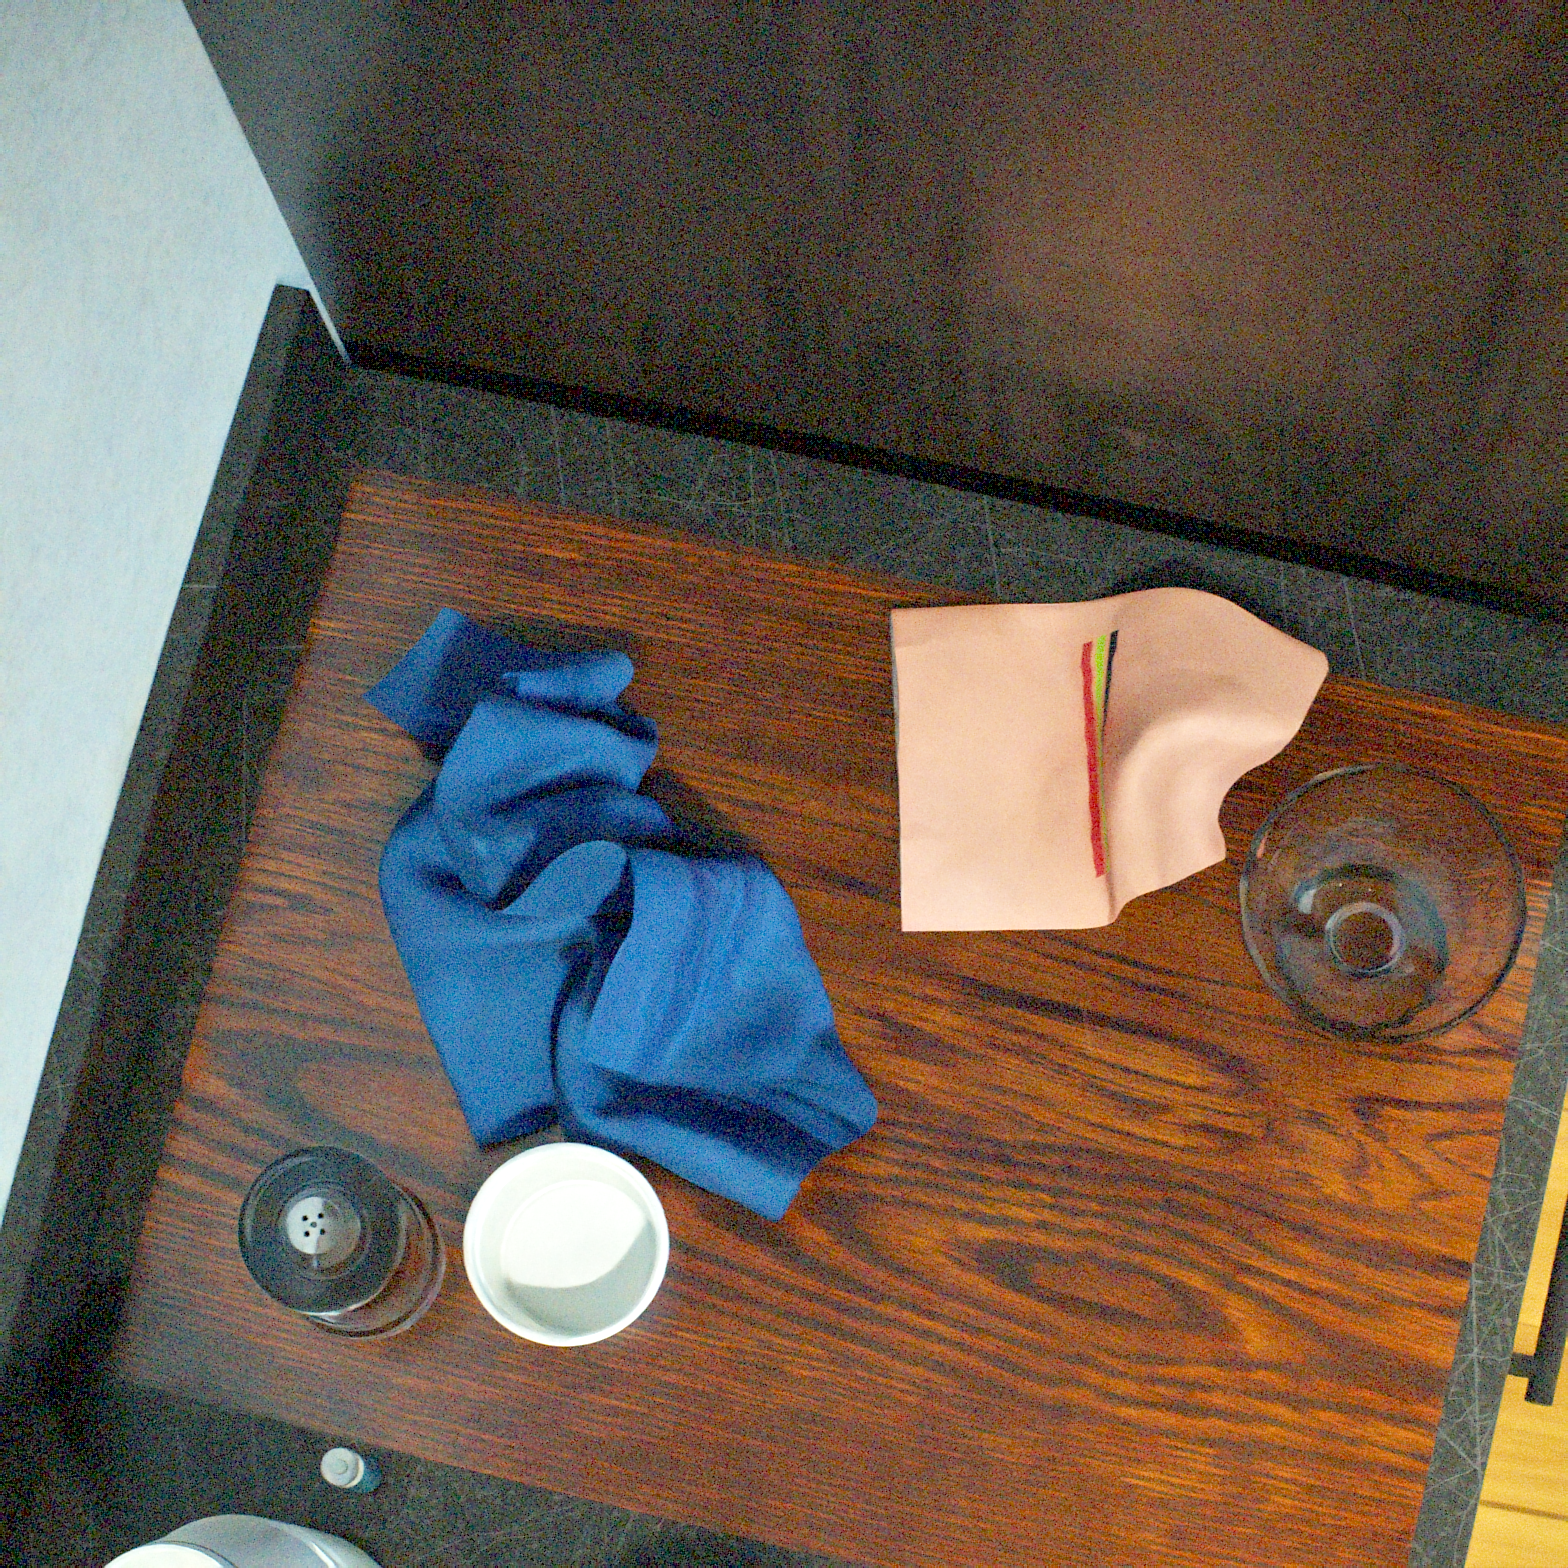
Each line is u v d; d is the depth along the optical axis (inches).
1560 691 53.14
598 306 51.89
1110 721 51.93
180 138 45.36
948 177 44.40
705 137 44.84
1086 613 53.29
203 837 52.84
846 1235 51.56
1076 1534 50.61
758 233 47.70
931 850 52.21
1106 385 50.39
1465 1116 51.79
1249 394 49.40
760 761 53.06
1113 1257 51.44
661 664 53.39
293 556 53.88
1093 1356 51.15
